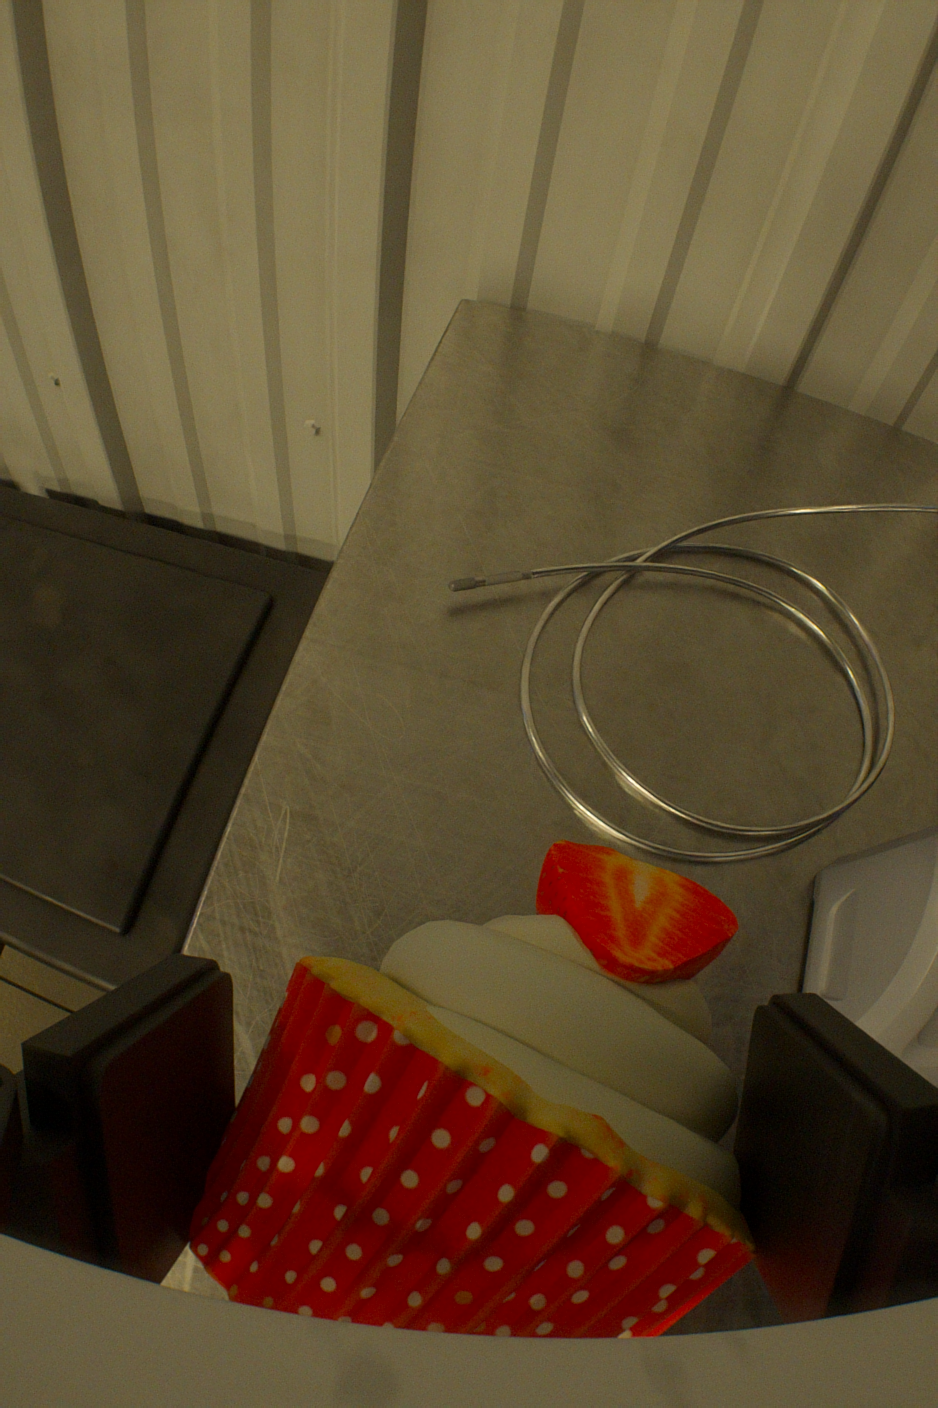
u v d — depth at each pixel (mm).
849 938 266
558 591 365
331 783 305
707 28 319
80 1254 51
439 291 508
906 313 430
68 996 1015
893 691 361
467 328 457
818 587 383
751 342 465
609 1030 78
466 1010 82
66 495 779
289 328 557
